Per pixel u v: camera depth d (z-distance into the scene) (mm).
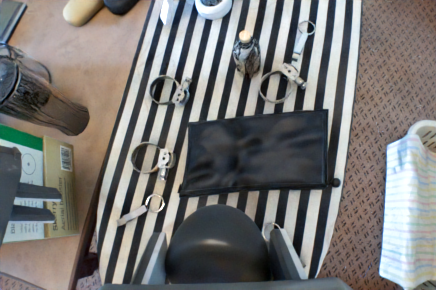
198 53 524
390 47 1271
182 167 479
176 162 482
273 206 444
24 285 1254
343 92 469
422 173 994
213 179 430
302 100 476
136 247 459
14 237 391
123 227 469
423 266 909
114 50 618
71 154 567
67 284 516
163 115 506
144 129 505
